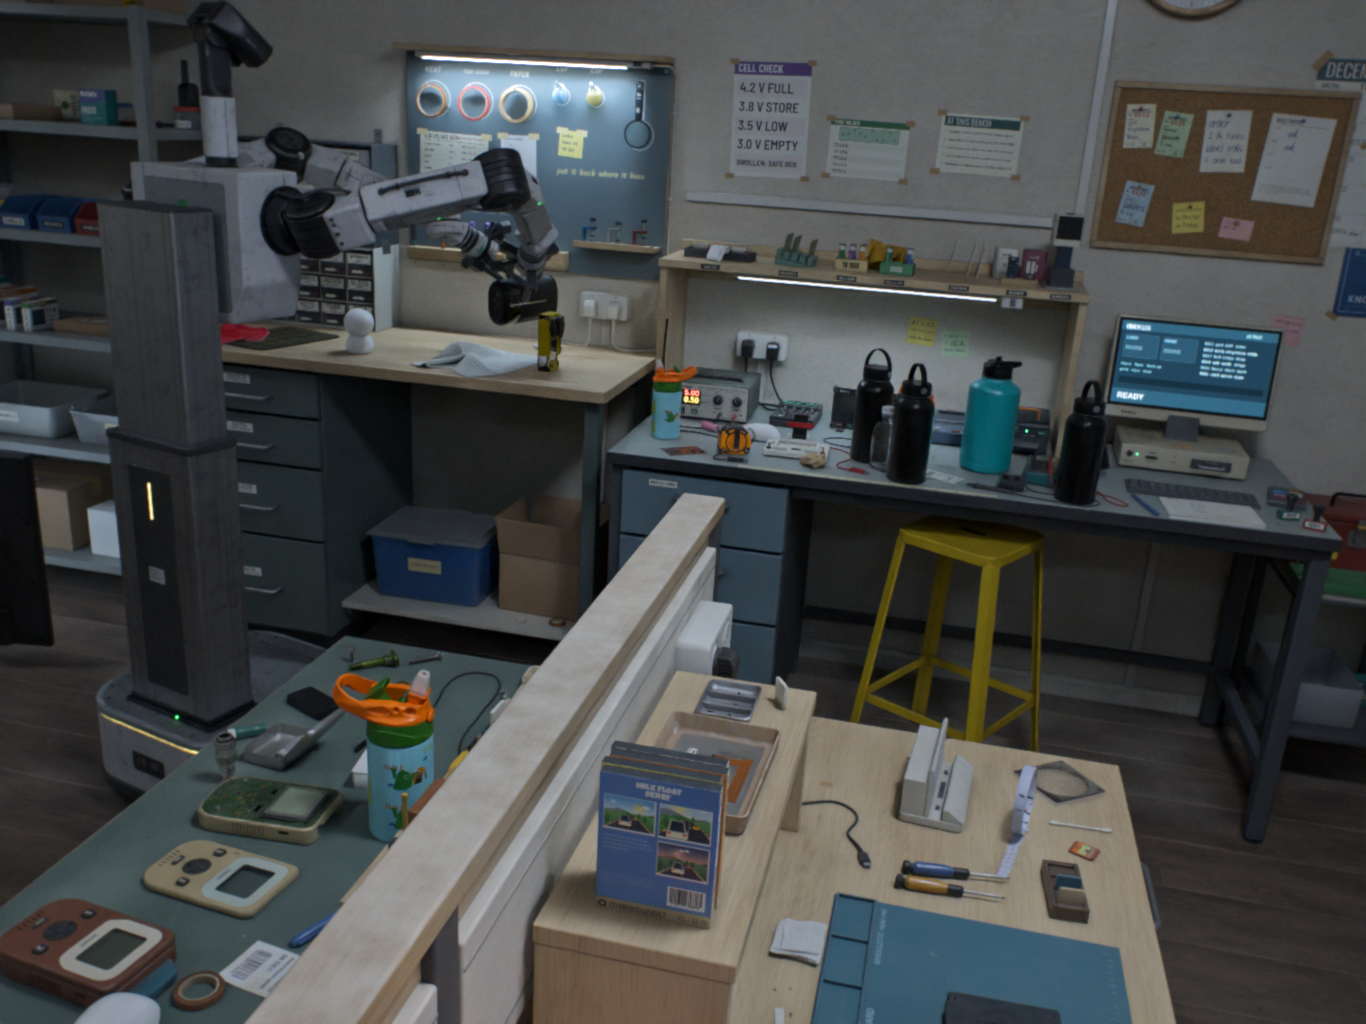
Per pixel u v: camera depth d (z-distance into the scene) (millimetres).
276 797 1358
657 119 3252
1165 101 2962
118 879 1237
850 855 1370
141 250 2257
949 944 1227
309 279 3475
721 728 1247
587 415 2975
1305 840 2819
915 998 1147
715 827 924
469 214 3456
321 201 2290
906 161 3152
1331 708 2974
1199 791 3006
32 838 2540
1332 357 3054
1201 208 3014
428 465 3750
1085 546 3346
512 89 3289
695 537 1461
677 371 2945
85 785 2743
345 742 1526
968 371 3277
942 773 1535
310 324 3519
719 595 2899
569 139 3323
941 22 3033
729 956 924
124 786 2596
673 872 945
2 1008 1056
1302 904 2577
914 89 3095
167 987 1087
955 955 1211
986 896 1311
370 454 3453
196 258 2262
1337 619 3246
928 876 1340
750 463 2813
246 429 3203
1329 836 2842
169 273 2236
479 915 847
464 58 3256
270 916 1195
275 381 3140
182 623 2462
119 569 3639
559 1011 967
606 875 961
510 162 2336
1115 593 3366
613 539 2938
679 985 931
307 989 683
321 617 3328
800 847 1380
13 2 3163
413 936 732
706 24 3166
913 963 1195
